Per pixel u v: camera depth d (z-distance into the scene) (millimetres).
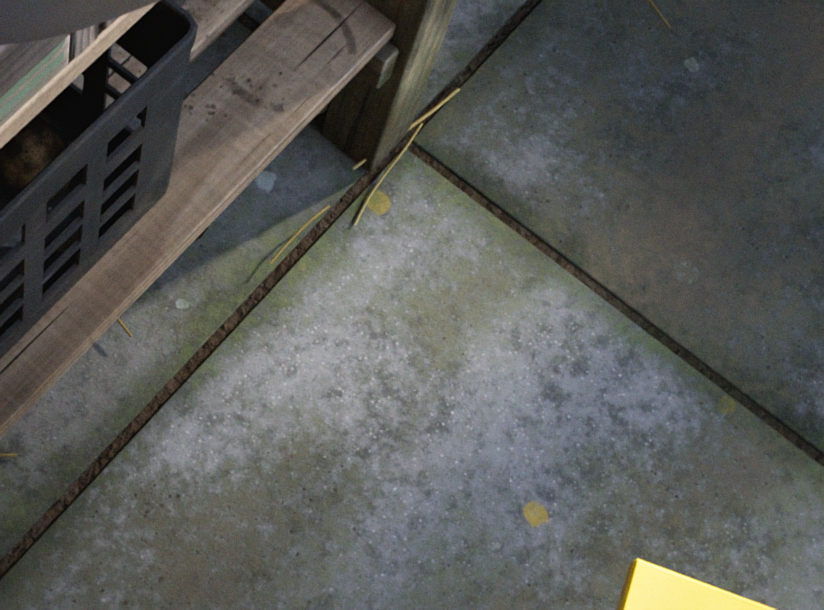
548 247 1787
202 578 1600
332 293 1727
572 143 1835
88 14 296
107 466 1625
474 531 1658
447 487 1670
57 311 1432
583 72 1870
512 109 1838
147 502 1618
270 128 1527
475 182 1799
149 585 1590
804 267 1823
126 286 1450
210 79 1535
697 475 1716
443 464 1678
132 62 1529
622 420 1725
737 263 1812
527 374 1727
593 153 1834
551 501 1682
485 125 1826
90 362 1661
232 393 1671
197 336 1688
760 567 1690
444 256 1761
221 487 1635
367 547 1636
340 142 1775
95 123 1251
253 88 1539
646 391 1741
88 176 1303
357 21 1581
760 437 1742
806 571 1696
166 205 1483
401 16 1574
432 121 1818
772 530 1707
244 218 1743
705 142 1861
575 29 1888
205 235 1729
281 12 1572
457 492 1670
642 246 1802
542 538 1666
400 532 1646
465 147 1812
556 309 1759
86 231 1380
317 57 1561
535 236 1789
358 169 1784
